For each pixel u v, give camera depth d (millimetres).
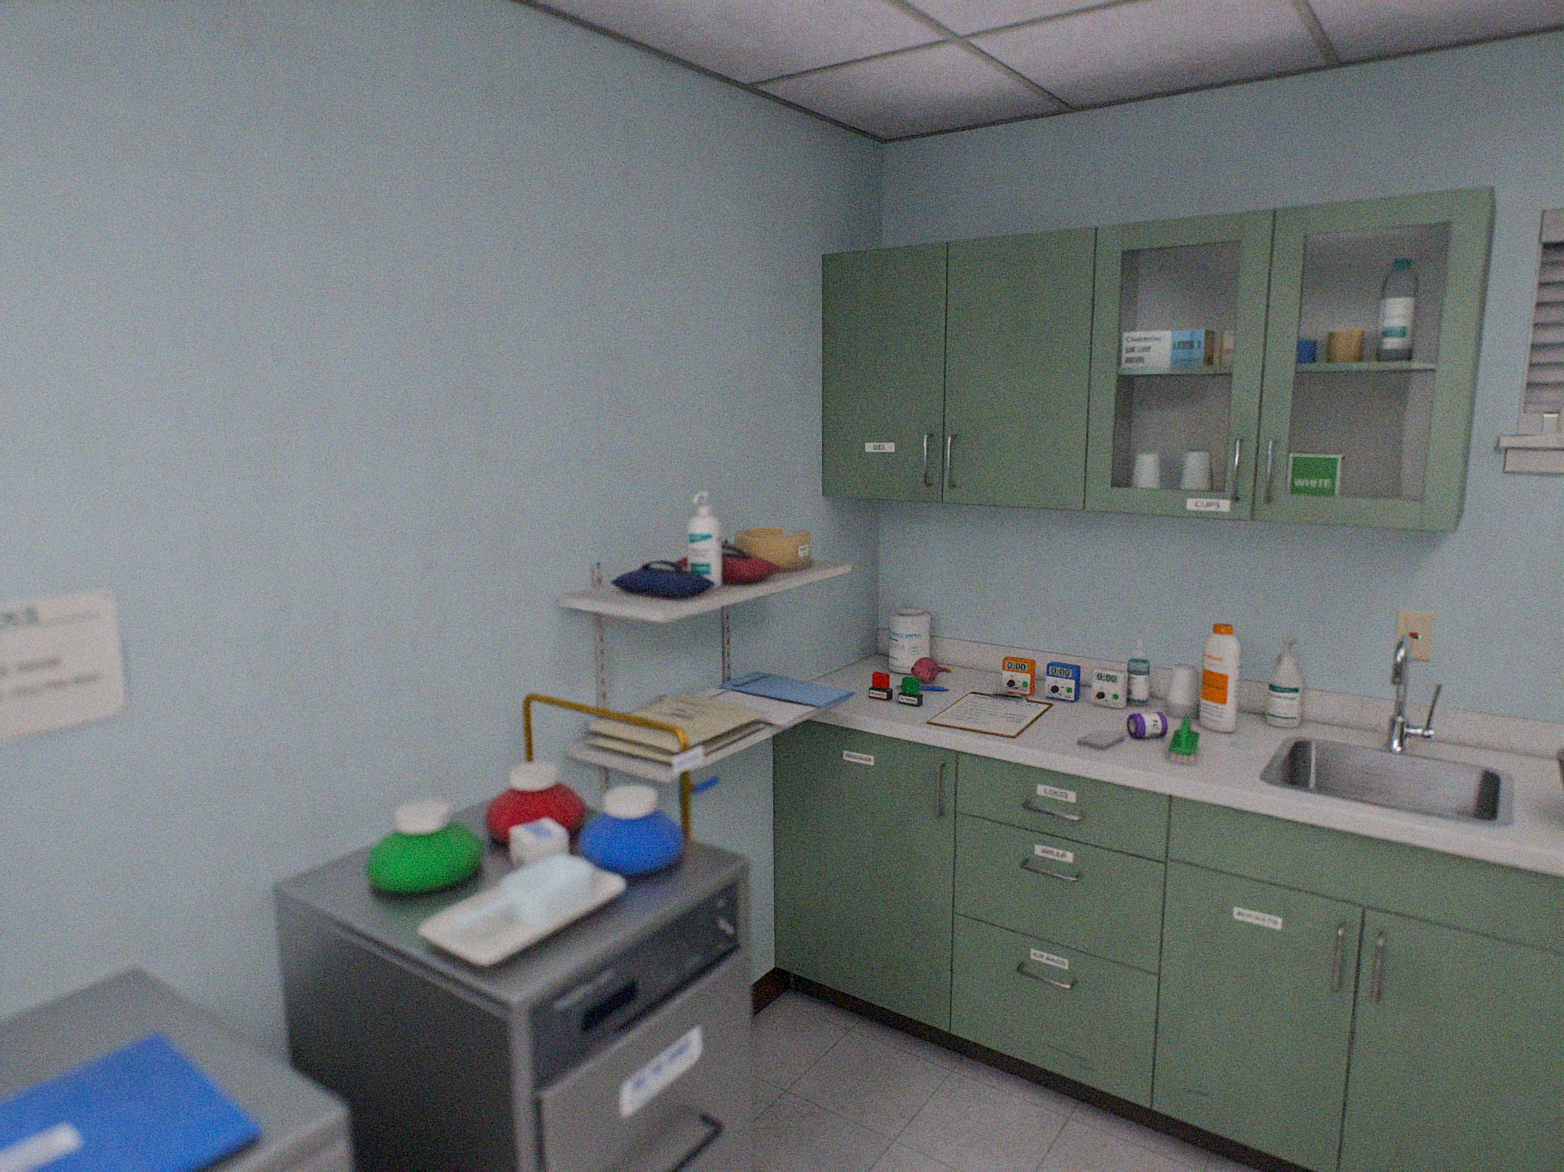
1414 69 2246
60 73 1334
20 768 1371
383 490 1774
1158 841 2236
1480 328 2109
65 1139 1084
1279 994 2135
